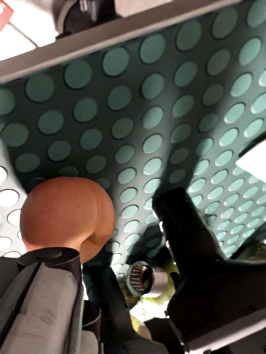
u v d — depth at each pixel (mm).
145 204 350
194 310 267
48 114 230
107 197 251
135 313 594
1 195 271
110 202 251
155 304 459
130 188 321
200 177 347
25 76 206
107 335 341
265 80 275
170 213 328
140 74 230
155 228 394
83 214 227
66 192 231
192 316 266
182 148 303
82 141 258
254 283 258
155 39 215
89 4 734
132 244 405
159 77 238
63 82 216
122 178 306
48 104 224
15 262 74
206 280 275
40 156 255
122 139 270
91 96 230
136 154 289
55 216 225
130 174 306
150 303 464
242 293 257
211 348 264
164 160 307
